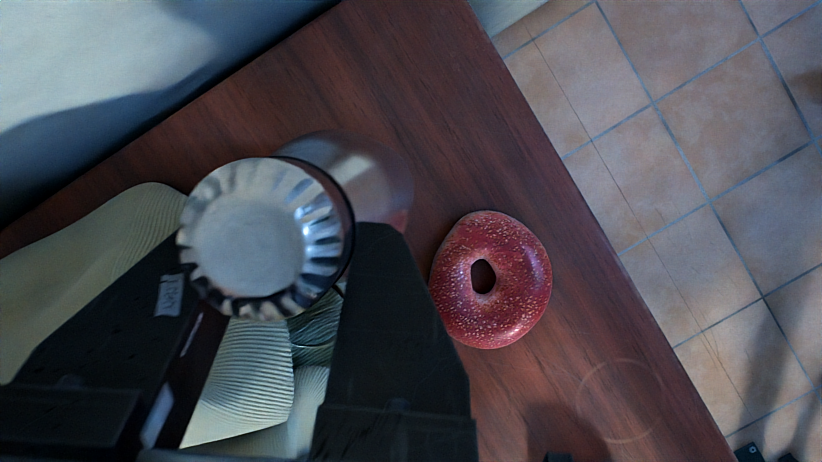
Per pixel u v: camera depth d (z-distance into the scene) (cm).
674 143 115.3
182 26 32.1
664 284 119.2
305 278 12.7
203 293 13.1
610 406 40.0
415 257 39.0
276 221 12.4
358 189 17.8
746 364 120.9
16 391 11.4
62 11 24.4
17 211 44.9
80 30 26.5
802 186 115.6
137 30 29.6
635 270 119.0
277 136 38.2
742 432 123.0
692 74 113.4
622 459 40.5
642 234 118.0
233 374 29.3
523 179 38.1
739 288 118.8
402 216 22.5
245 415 28.7
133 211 33.6
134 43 30.7
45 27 24.7
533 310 36.5
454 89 37.4
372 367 13.1
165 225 32.0
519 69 114.4
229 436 29.6
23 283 33.6
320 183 13.2
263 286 12.6
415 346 13.6
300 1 38.7
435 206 38.5
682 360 121.3
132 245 30.1
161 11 29.2
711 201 116.6
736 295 119.0
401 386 12.7
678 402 39.8
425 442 10.9
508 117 37.6
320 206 12.8
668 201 116.9
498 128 37.7
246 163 12.8
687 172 116.0
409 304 14.7
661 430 40.1
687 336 120.5
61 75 29.3
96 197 39.2
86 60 29.4
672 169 116.0
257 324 31.4
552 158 37.8
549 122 115.6
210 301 13.2
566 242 38.6
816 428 122.3
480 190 38.3
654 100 114.3
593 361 39.6
